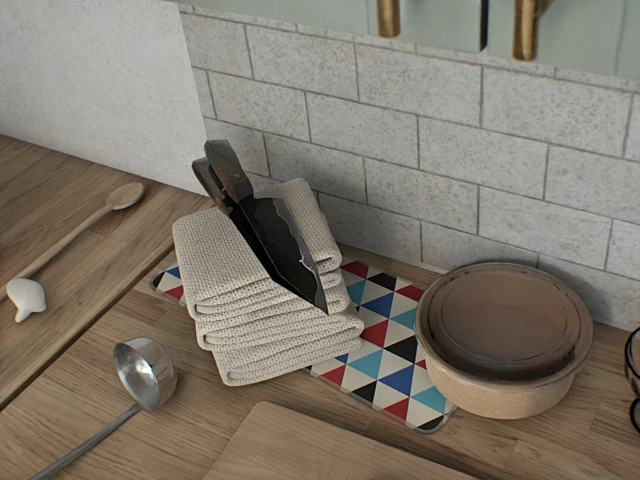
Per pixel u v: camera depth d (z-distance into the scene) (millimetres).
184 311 1042
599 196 858
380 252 1088
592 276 927
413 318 901
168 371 887
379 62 905
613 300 931
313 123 1014
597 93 790
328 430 850
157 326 1026
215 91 1073
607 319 952
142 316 1043
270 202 933
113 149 1288
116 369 934
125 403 935
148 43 1098
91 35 1151
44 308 1060
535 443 838
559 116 827
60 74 1244
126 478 856
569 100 810
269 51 981
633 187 831
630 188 833
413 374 920
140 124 1213
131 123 1224
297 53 960
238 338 900
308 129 1025
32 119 1360
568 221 899
